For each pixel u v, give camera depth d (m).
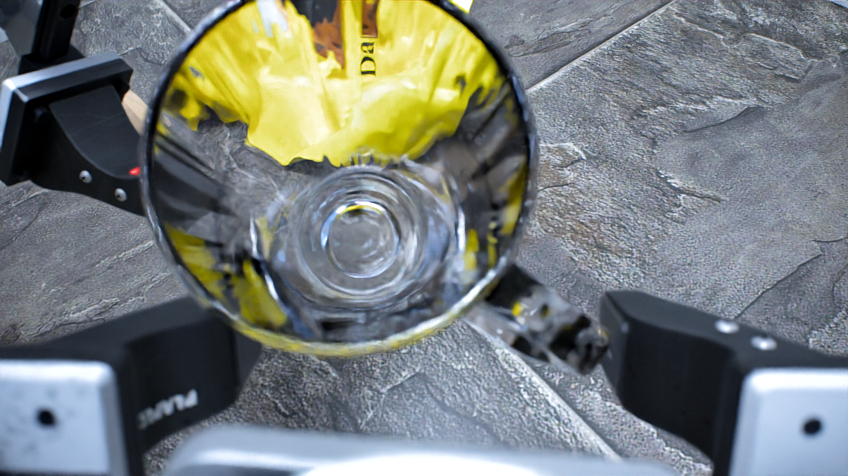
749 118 0.561
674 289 0.464
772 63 0.601
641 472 0.066
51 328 0.497
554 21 0.673
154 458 0.425
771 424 0.081
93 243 0.547
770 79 0.588
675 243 0.488
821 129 0.545
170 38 0.726
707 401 0.124
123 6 0.779
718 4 0.665
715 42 0.628
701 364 0.124
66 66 0.227
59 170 0.232
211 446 0.064
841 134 0.539
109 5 0.784
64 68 0.226
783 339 0.122
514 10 0.692
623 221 0.506
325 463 0.063
